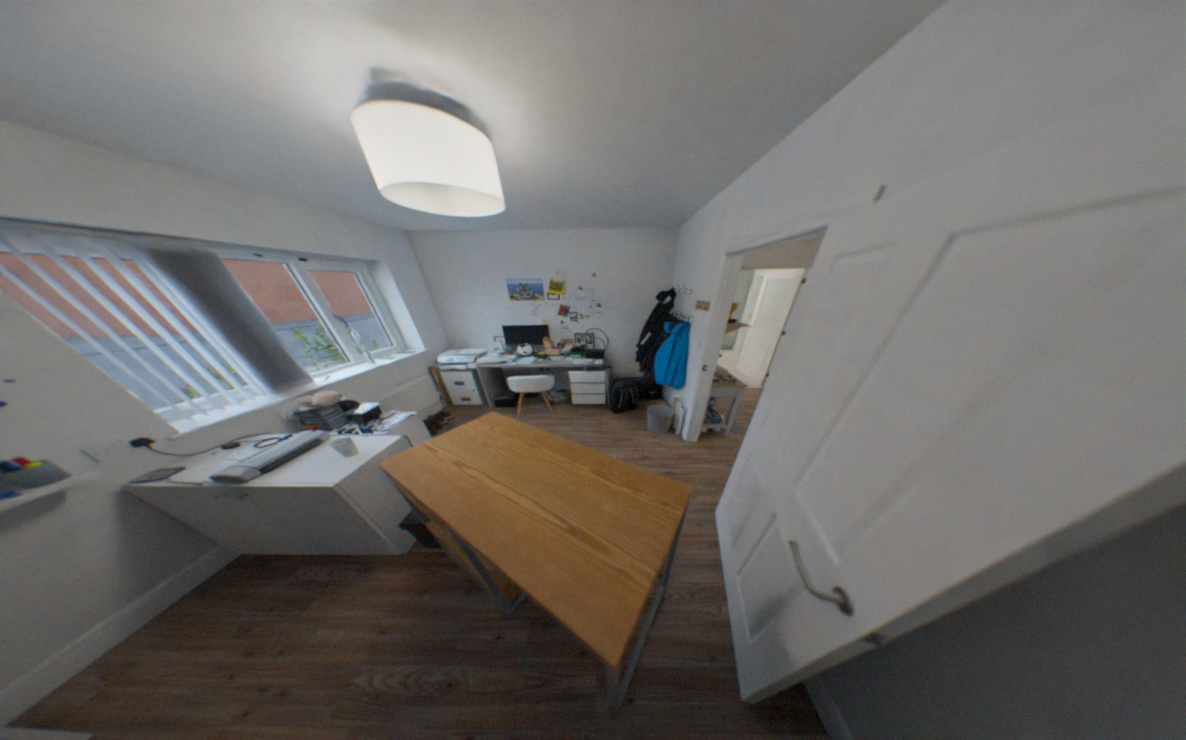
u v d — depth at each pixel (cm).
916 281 44.4
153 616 111.9
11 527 86.2
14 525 86.6
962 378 35.5
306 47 61.0
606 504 74.1
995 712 46.6
